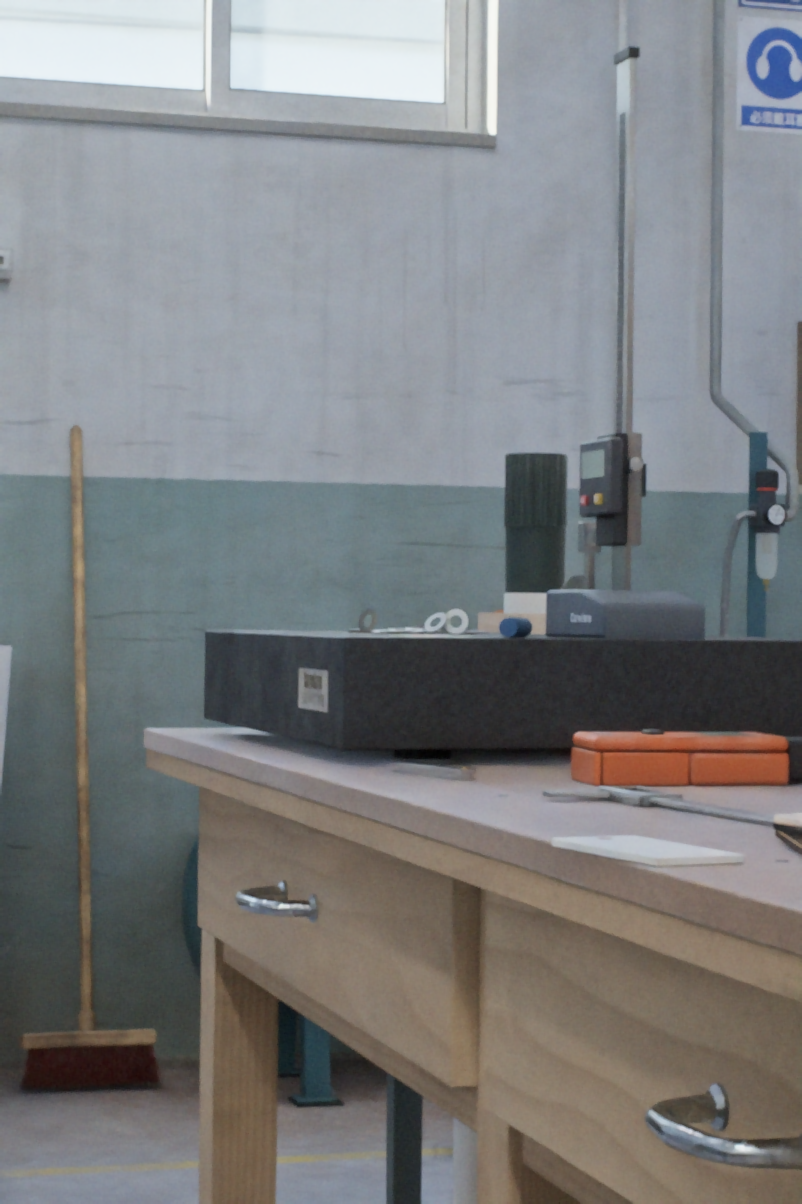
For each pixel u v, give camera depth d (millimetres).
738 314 5480
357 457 5243
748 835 1249
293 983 1874
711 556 5462
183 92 5280
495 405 5326
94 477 5091
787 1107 1029
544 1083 1322
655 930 1081
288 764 1784
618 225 1910
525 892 1250
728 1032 1089
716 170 5374
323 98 5326
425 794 1505
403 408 5270
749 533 5021
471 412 5312
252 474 5181
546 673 1796
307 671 1858
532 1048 1341
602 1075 1238
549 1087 1314
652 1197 1172
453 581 5300
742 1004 1075
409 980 1572
